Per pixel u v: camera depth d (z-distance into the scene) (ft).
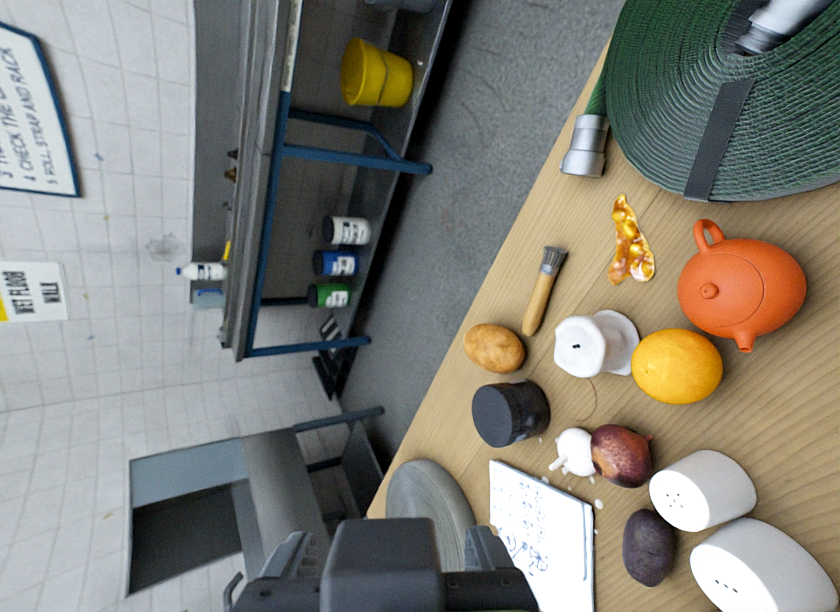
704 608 1.675
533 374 2.251
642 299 1.763
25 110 6.172
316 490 9.550
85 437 8.934
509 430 2.046
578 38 5.018
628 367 1.787
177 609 7.472
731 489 1.450
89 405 9.406
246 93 6.051
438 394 2.962
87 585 7.459
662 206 1.681
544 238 2.145
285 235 8.949
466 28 6.542
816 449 1.385
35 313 7.893
